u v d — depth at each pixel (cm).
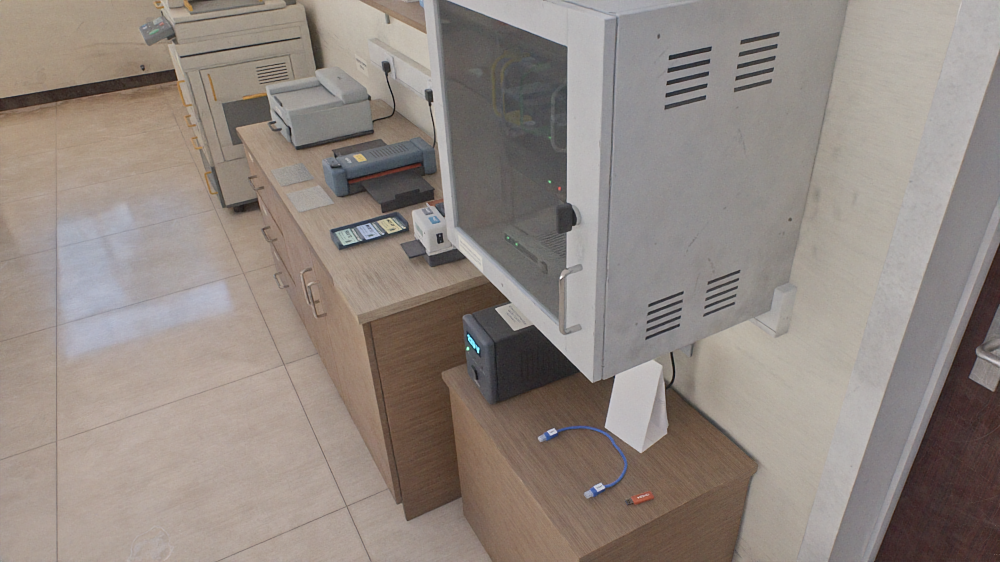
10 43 546.0
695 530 148.7
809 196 115.9
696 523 147.4
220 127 360.9
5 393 270.0
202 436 245.8
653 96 90.5
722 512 150.8
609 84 86.5
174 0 345.2
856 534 139.5
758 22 93.1
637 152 93.7
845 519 132.9
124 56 586.3
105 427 251.8
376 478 226.2
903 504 137.8
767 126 103.5
